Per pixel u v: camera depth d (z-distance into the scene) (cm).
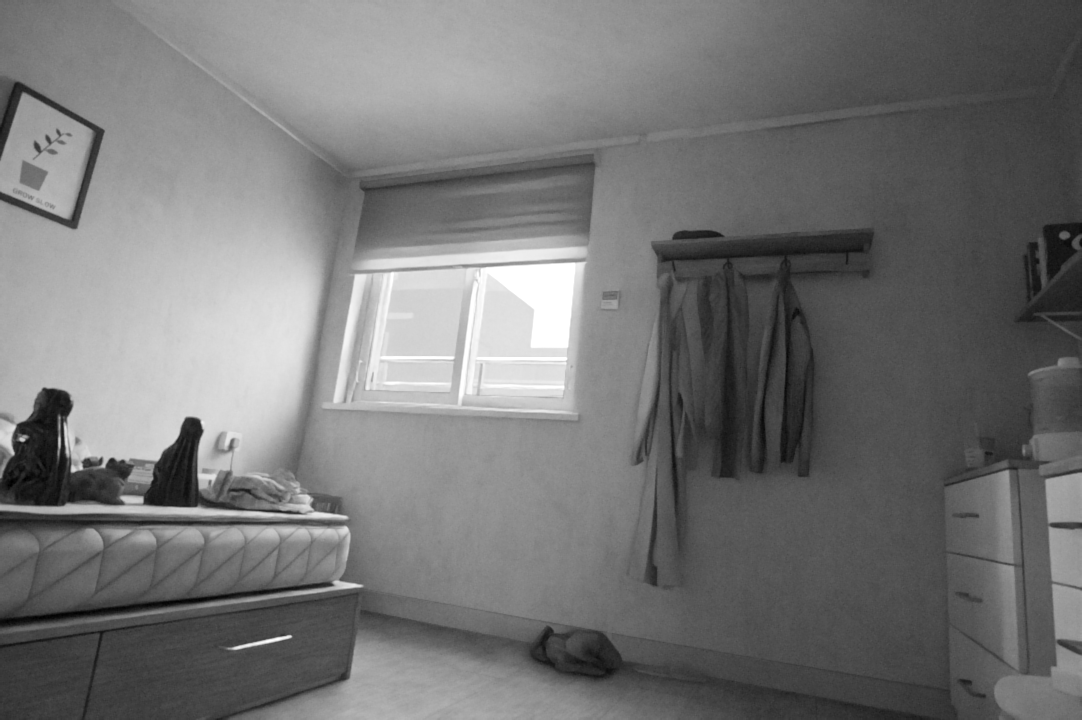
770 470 244.9
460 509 289.3
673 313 257.7
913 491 225.6
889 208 251.8
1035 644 139.3
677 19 227.3
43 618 119.5
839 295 251.0
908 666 213.7
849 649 221.2
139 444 250.1
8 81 207.0
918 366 234.6
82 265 229.7
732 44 236.7
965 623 187.5
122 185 243.1
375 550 300.5
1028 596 141.8
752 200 273.5
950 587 208.0
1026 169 236.7
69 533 121.3
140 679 130.3
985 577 167.2
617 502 263.8
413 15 237.9
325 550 186.2
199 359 275.2
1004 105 244.9
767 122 277.6
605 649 228.4
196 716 142.5
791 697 217.2
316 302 341.1
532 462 281.9
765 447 247.6
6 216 207.1
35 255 215.3
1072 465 107.0
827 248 251.6
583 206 301.8
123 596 130.5
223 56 271.9
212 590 151.2
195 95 272.1
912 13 213.5
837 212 259.0
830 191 262.1
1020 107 242.6
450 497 292.7
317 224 341.3
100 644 122.9
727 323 248.0
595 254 295.2
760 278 264.2
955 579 201.2
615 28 234.7
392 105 296.5
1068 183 226.0
